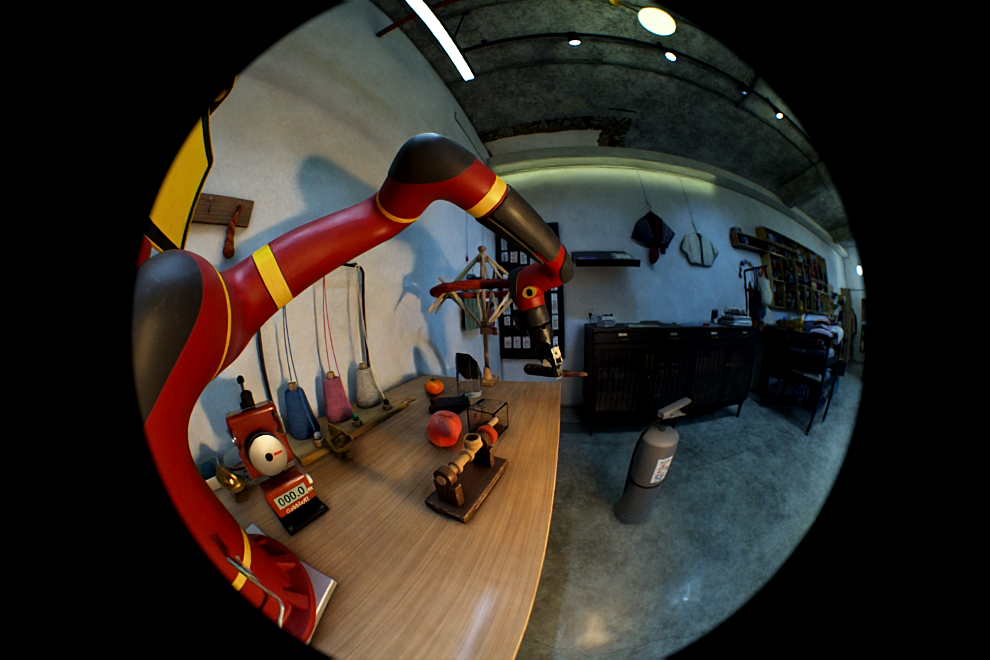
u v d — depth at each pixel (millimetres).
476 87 1033
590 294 2216
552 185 2172
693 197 1599
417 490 295
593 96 1017
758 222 1172
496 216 325
